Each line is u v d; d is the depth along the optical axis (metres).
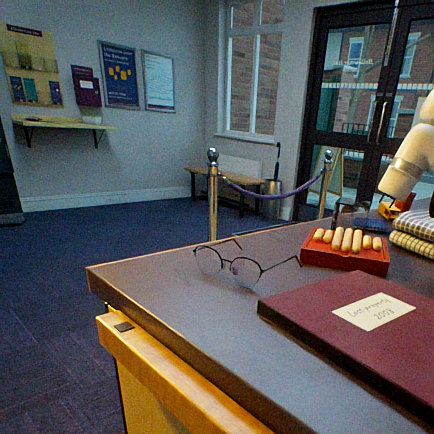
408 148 0.788
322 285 0.511
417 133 0.774
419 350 0.379
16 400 1.505
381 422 0.307
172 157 5.027
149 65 4.334
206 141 5.272
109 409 1.503
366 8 3.319
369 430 0.298
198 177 5.462
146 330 0.460
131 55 4.152
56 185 4.126
